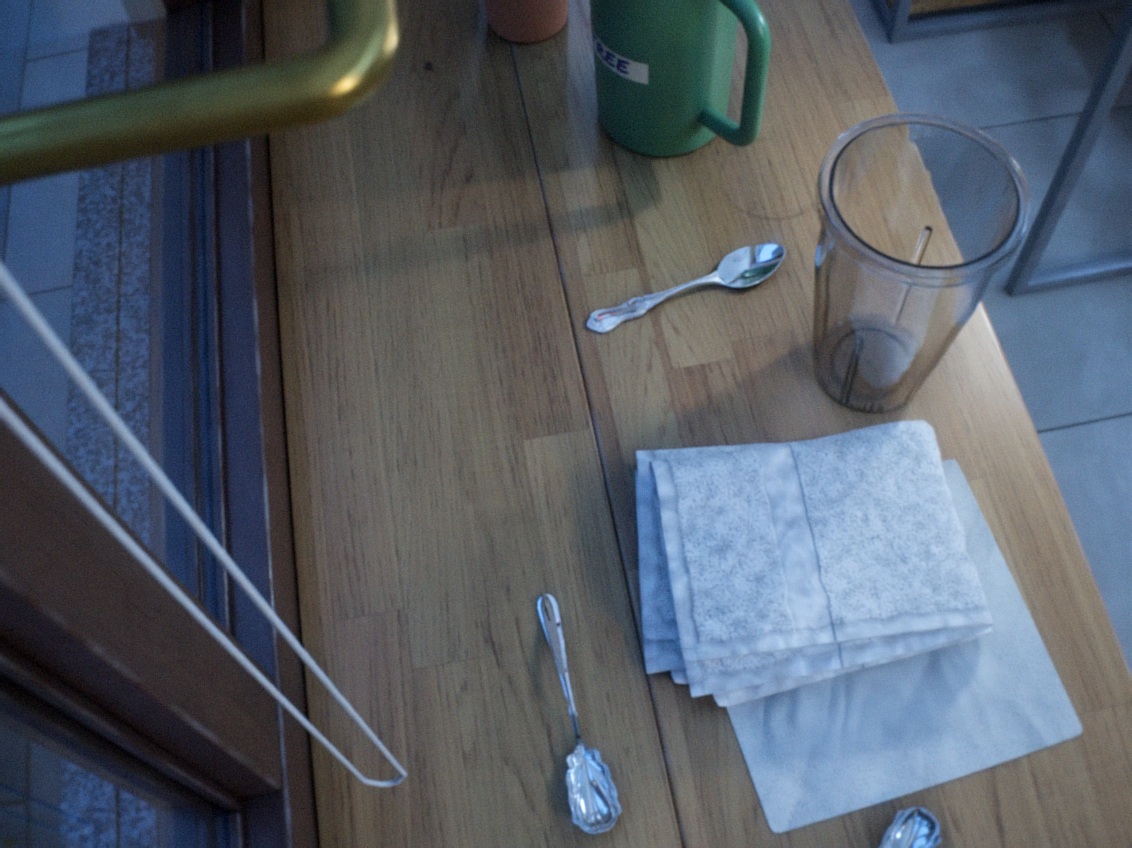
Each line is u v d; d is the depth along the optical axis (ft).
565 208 2.661
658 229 2.616
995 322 5.623
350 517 2.318
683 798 2.013
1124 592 4.914
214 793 1.749
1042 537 2.202
